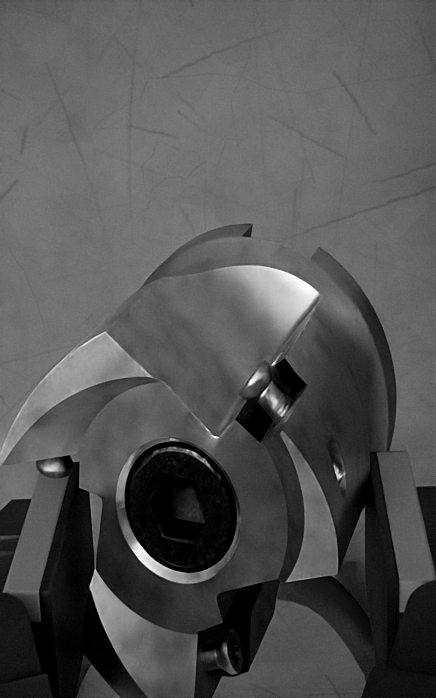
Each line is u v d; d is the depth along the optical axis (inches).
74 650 7.30
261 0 11.91
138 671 7.22
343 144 12.96
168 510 7.34
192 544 7.15
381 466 7.56
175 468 7.05
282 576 6.96
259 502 6.91
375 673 5.43
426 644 5.94
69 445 7.12
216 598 7.17
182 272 7.97
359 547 17.13
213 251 8.06
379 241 13.77
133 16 12.00
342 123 12.80
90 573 8.00
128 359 6.82
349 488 6.93
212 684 7.34
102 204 13.40
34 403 6.85
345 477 6.87
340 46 12.24
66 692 6.99
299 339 7.08
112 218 13.52
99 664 7.34
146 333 7.09
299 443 6.39
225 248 8.04
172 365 7.06
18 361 14.84
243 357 7.62
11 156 13.00
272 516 6.91
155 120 12.75
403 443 15.83
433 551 7.03
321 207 13.47
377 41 12.21
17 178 13.17
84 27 12.07
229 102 12.62
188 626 7.28
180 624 7.29
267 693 19.35
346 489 6.87
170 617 7.30
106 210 13.46
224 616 7.23
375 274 14.07
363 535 16.97
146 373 6.83
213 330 7.59
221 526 7.06
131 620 7.34
